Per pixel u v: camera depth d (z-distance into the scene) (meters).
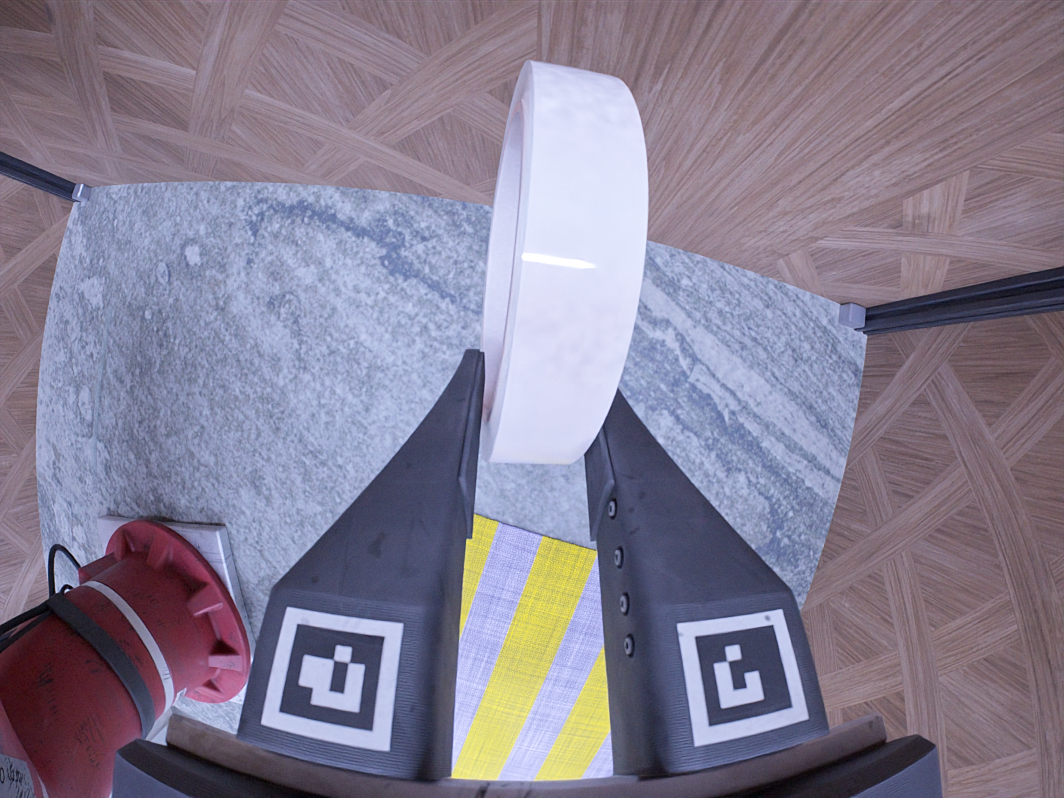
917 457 0.250
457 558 0.069
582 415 0.078
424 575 0.055
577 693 0.336
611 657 0.064
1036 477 0.141
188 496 0.327
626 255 0.064
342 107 0.197
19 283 0.261
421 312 0.326
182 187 0.317
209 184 0.318
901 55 0.080
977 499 0.185
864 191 0.165
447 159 0.254
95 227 0.315
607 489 0.074
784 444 0.335
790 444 0.335
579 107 0.063
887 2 0.064
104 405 0.322
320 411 0.327
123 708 0.172
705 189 0.224
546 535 0.333
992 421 0.183
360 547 0.057
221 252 0.321
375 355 0.327
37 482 0.321
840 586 0.299
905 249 0.199
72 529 0.324
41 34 0.070
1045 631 0.103
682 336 0.330
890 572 0.248
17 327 0.271
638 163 0.063
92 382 0.321
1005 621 0.134
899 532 0.251
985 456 0.185
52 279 0.313
